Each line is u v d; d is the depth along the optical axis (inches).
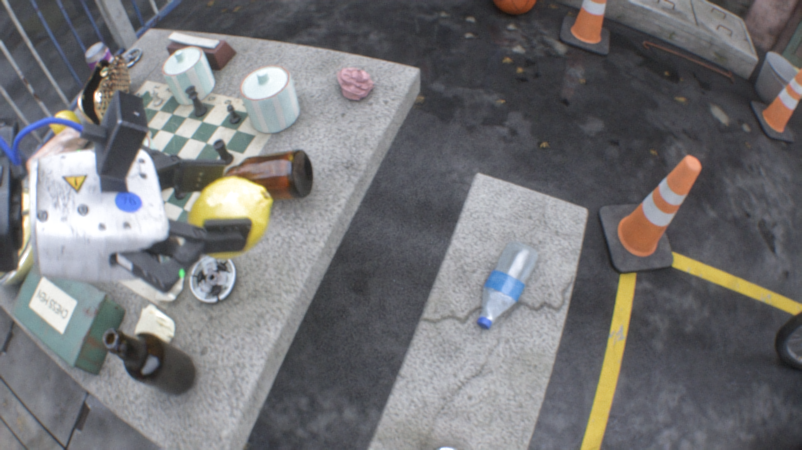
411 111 70.53
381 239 59.56
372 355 52.19
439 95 72.27
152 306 24.83
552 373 50.60
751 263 56.62
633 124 69.75
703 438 44.87
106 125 8.99
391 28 81.86
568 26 81.87
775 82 69.20
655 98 73.29
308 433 47.62
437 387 34.04
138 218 10.00
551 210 41.60
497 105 71.16
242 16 86.92
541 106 71.19
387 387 50.33
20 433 43.89
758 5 76.64
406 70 34.68
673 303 54.20
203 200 12.93
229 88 34.43
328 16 84.74
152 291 25.74
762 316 52.29
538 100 71.88
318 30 82.31
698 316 53.07
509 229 40.67
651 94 73.78
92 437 45.36
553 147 66.90
